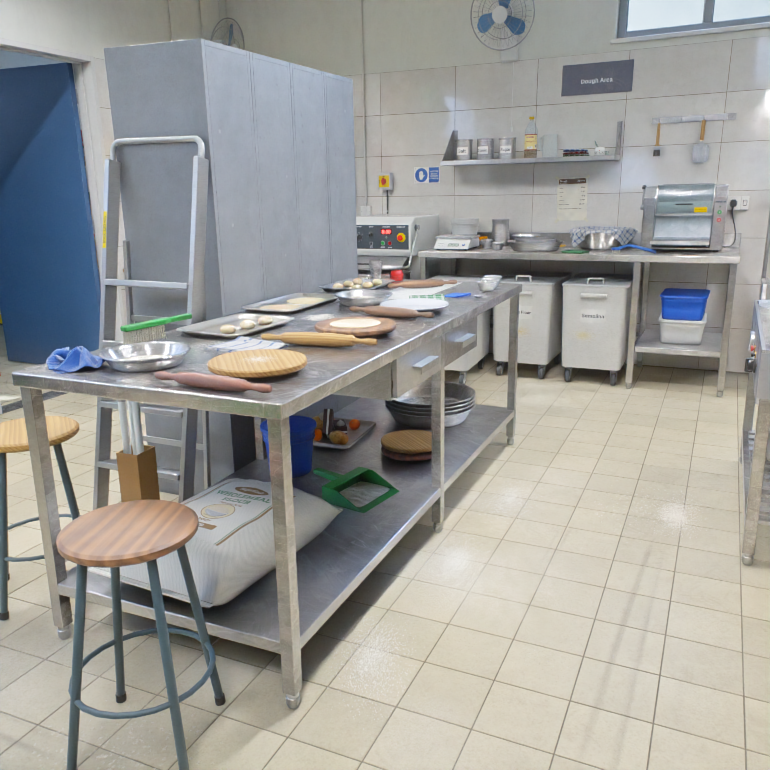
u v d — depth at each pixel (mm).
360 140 5839
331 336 2241
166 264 2968
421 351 2479
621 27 4977
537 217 5419
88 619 2330
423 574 2550
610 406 4414
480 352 5127
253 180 3022
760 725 1841
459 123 5490
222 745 1796
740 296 5000
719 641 2167
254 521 2164
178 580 1975
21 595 2477
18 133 5219
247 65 2921
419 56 5494
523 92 5254
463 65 5380
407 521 2518
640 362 5320
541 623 2260
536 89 5214
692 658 2092
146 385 1854
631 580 2496
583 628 2233
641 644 2155
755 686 1978
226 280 2917
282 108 3168
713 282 5046
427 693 1960
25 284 5558
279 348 2244
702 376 5050
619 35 4993
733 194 4874
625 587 2453
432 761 1734
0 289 5692
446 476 2899
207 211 2827
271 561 2132
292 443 2856
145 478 2638
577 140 5183
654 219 4723
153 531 1652
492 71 5307
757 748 1768
